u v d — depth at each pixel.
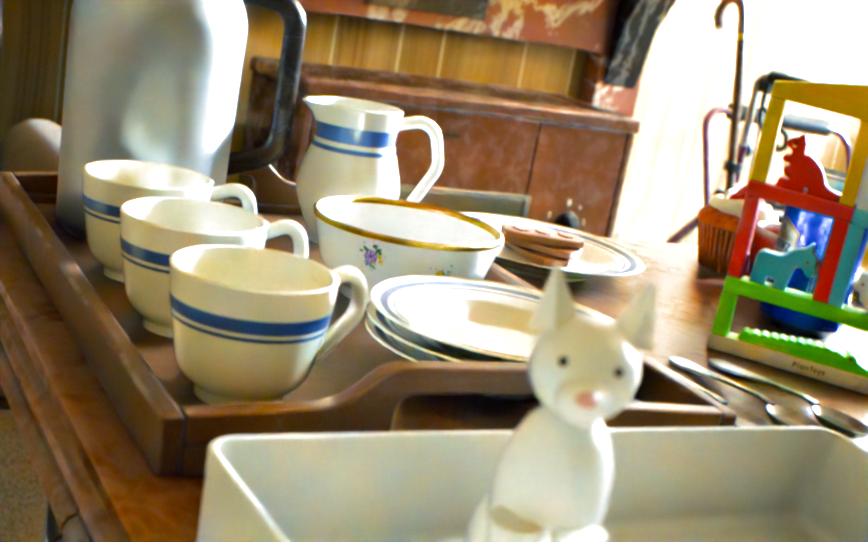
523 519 0.374
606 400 0.343
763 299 0.788
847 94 0.721
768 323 0.910
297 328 0.543
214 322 0.538
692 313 0.897
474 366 0.543
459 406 0.618
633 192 3.210
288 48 0.814
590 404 0.338
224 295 0.530
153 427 0.508
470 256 0.725
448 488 0.475
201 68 0.752
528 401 0.640
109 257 0.717
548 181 2.394
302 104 2.158
